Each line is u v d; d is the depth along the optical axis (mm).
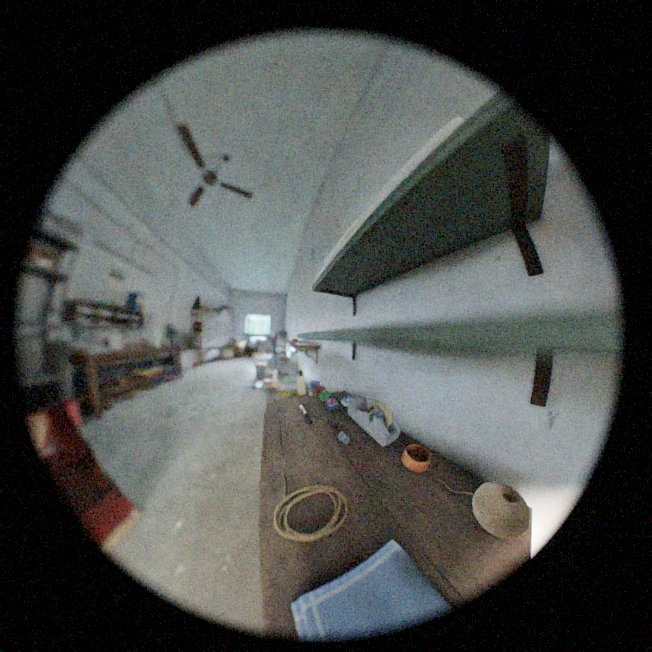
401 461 190
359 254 286
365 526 75
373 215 178
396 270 334
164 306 1771
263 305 6620
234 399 1535
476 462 97
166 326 1772
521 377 74
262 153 741
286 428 334
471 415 144
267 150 714
